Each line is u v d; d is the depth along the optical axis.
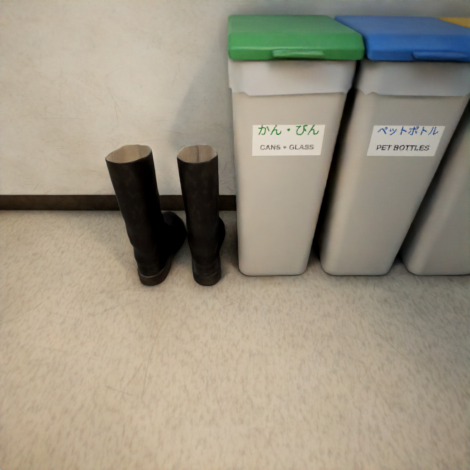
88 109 0.900
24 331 0.758
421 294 0.848
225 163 1.005
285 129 0.624
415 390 0.663
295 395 0.655
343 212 0.758
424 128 0.624
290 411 0.632
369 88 0.577
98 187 1.055
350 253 0.838
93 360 0.707
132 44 0.802
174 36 0.792
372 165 0.675
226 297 0.838
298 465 0.565
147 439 0.594
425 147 0.647
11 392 0.653
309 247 0.838
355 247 0.825
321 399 0.649
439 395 0.655
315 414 0.628
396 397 0.652
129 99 0.884
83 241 0.992
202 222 0.733
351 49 0.532
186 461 0.568
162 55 0.818
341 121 0.704
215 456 0.574
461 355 0.720
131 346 0.733
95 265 0.918
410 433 0.603
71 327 0.768
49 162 0.999
